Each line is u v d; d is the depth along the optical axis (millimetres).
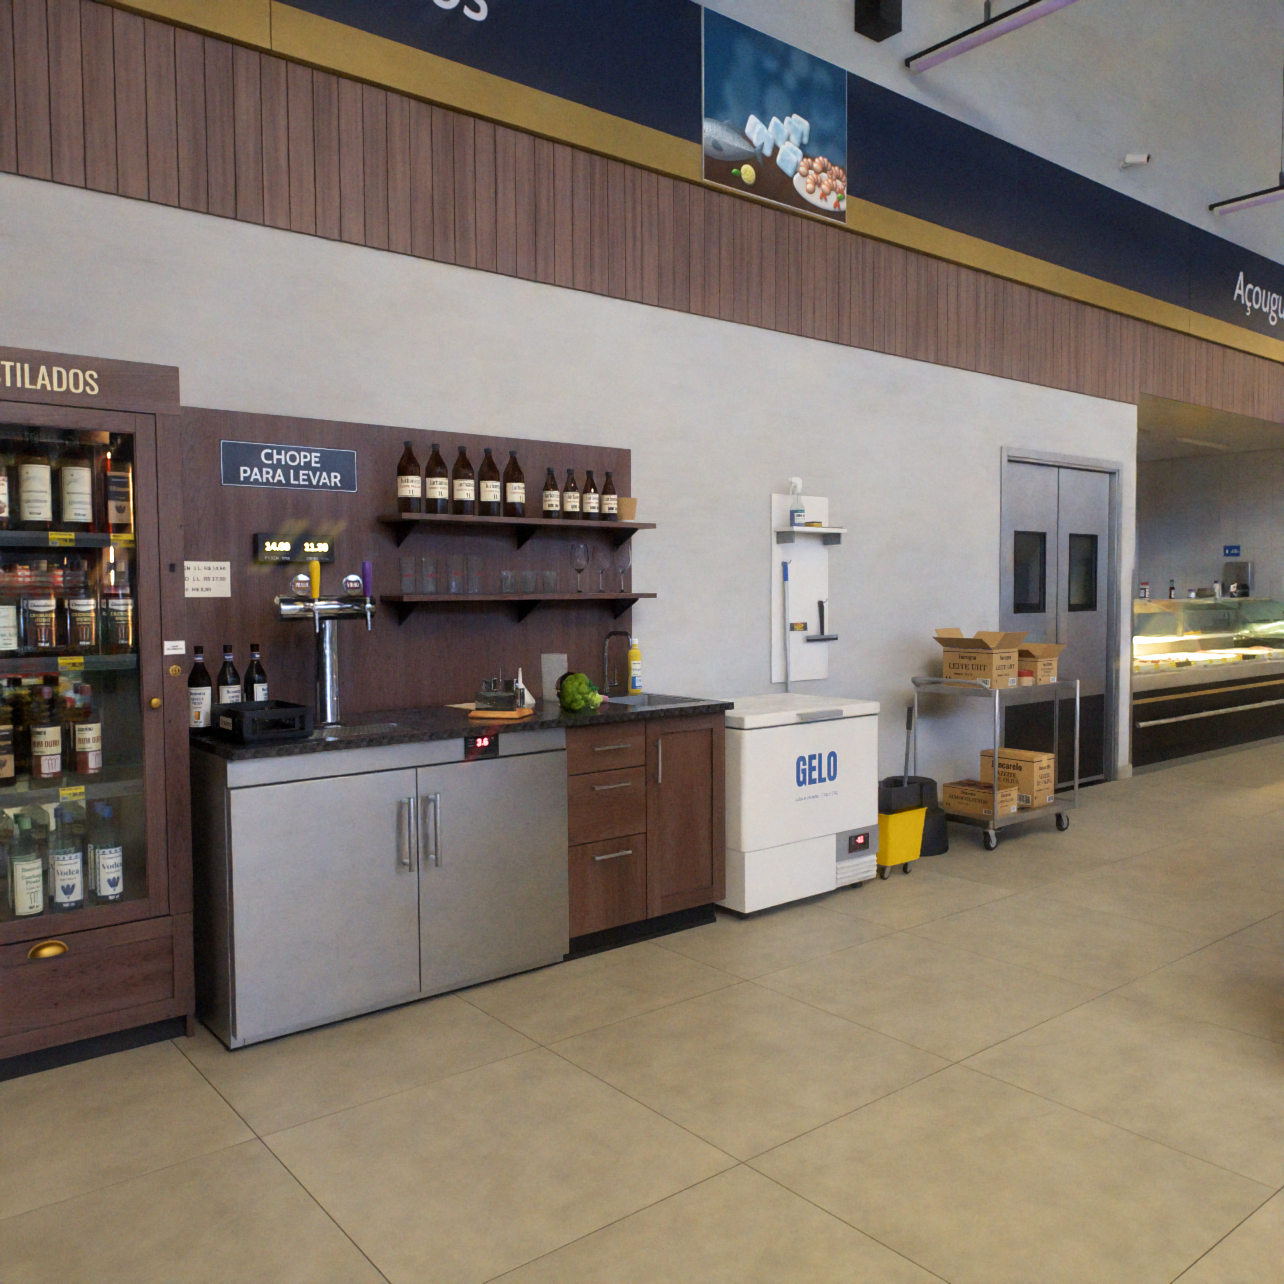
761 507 5386
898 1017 3468
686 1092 2961
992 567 6650
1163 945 4146
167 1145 2695
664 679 5029
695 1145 2679
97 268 3476
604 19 4626
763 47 5200
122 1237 2312
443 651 4270
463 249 4278
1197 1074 3050
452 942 3619
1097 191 7168
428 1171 2567
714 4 5078
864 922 4455
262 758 3212
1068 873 5196
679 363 5020
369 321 4061
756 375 5333
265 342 3821
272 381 3841
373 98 4022
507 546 4437
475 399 4355
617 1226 2340
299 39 3805
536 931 3830
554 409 4594
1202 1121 2782
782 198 5315
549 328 4565
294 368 3889
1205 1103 2879
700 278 5059
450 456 4260
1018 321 6704
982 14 6391
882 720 6036
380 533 4086
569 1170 2567
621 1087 2993
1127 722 7766
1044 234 6792
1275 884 4981
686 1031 3369
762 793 4452
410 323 4166
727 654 5275
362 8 3949
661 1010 3539
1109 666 7632
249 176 3749
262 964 3219
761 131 5211
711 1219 2364
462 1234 2315
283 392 3867
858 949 4123
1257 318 8770
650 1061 3157
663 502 4988
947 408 6310
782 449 5465
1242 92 8571
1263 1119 2791
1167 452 13186
